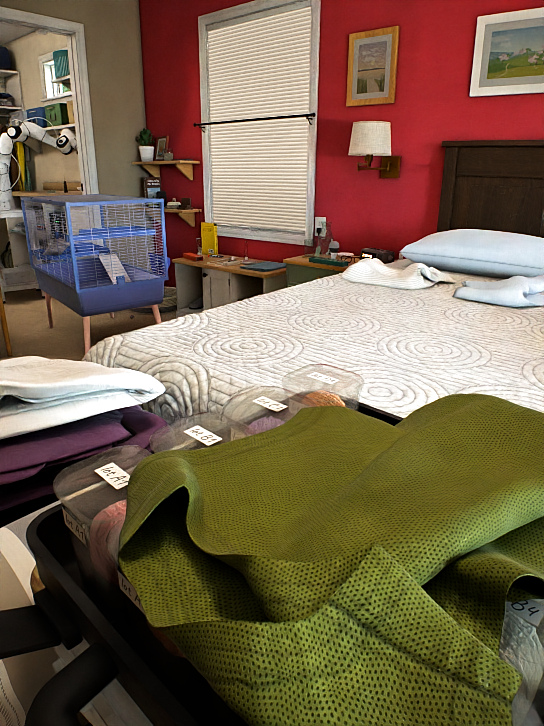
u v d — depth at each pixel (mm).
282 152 3191
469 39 2297
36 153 5185
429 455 257
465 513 201
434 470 245
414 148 2623
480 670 151
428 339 1238
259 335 1259
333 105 2854
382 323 1366
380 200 2834
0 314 2839
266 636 153
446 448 263
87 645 316
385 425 329
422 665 153
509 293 1516
